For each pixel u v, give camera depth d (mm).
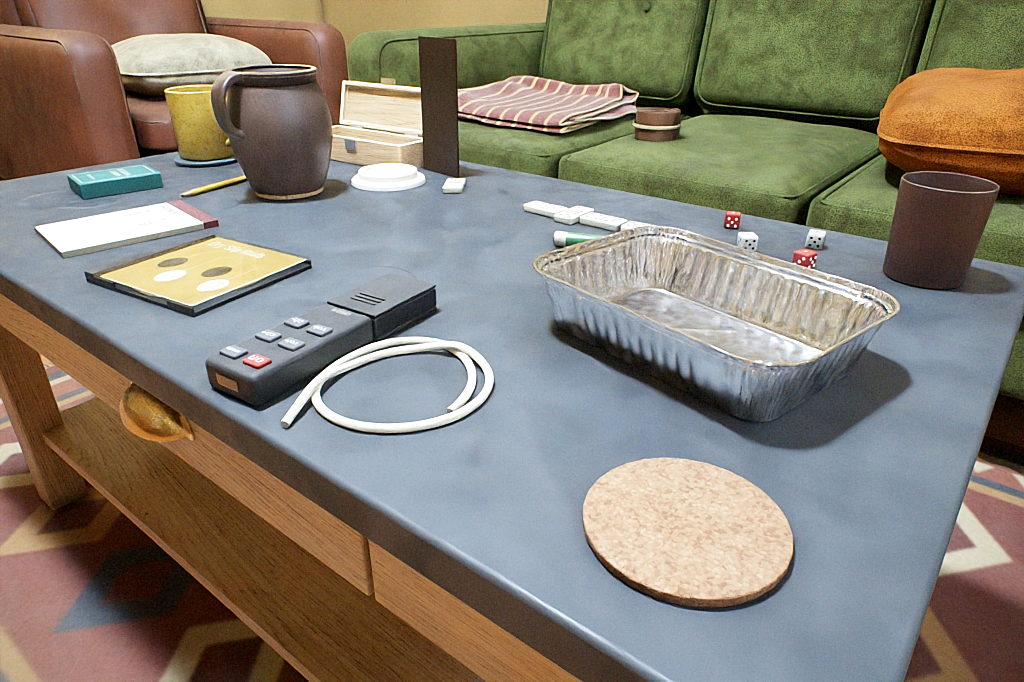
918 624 278
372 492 348
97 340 515
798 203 1086
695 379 418
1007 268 634
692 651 265
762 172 1162
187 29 2148
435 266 633
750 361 370
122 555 930
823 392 437
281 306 552
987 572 909
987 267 636
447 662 637
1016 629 828
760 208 1103
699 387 420
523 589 292
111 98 1581
